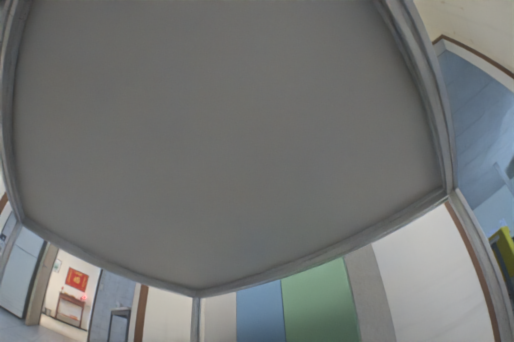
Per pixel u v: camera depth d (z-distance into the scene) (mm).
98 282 2934
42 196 424
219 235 547
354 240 591
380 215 529
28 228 509
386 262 937
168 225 509
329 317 613
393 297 806
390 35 219
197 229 523
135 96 270
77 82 237
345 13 205
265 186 417
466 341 403
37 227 542
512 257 2258
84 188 403
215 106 294
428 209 469
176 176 388
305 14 209
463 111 2361
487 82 1935
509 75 628
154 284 838
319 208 480
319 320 632
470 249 620
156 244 588
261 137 336
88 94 255
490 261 268
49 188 400
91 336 2189
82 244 630
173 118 303
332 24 217
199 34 222
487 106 2238
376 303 709
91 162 350
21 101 228
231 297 1009
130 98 271
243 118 311
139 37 213
